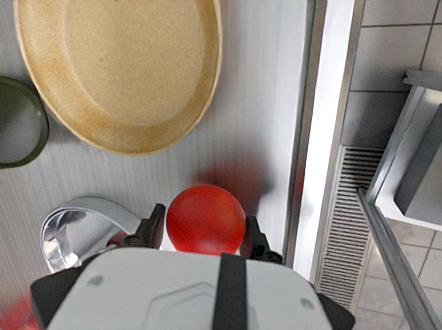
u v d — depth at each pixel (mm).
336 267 1195
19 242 315
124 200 239
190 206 167
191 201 169
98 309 85
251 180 195
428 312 513
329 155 154
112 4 171
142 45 175
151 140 188
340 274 1202
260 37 157
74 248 280
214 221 163
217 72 147
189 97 178
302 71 157
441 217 742
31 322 193
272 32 154
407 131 774
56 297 111
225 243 166
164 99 185
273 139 178
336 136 151
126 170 225
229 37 162
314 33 137
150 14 166
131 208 240
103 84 195
